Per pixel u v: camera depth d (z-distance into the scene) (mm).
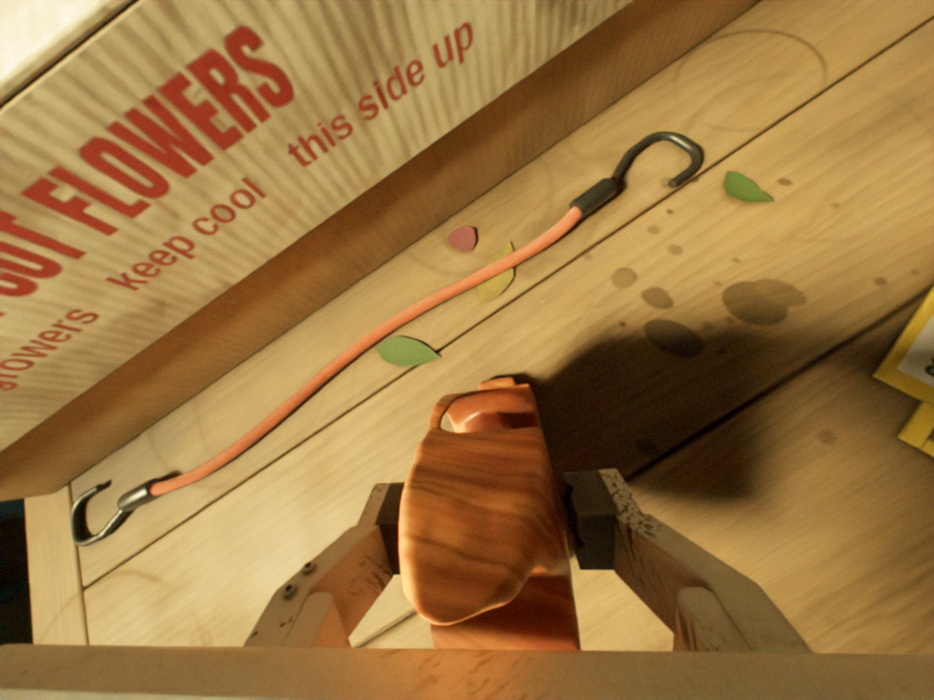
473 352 213
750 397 172
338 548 75
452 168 207
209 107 116
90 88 99
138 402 230
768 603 52
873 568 145
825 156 194
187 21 98
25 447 209
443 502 63
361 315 241
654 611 69
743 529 159
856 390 162
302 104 131
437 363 217
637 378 187
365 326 238
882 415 158
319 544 204
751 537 157
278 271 201
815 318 174
